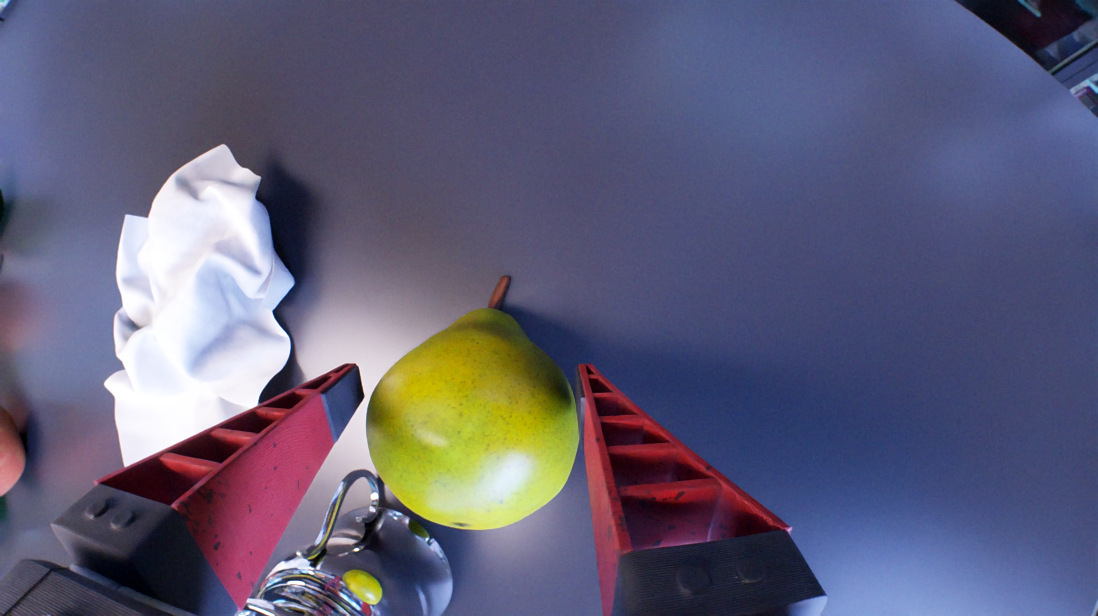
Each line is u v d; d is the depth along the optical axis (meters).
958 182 0.172
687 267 0.171
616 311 0.170
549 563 0.156
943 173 0.173
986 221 0.168
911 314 0.164
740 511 0.057
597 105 0.184
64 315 0.185
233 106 0.196
